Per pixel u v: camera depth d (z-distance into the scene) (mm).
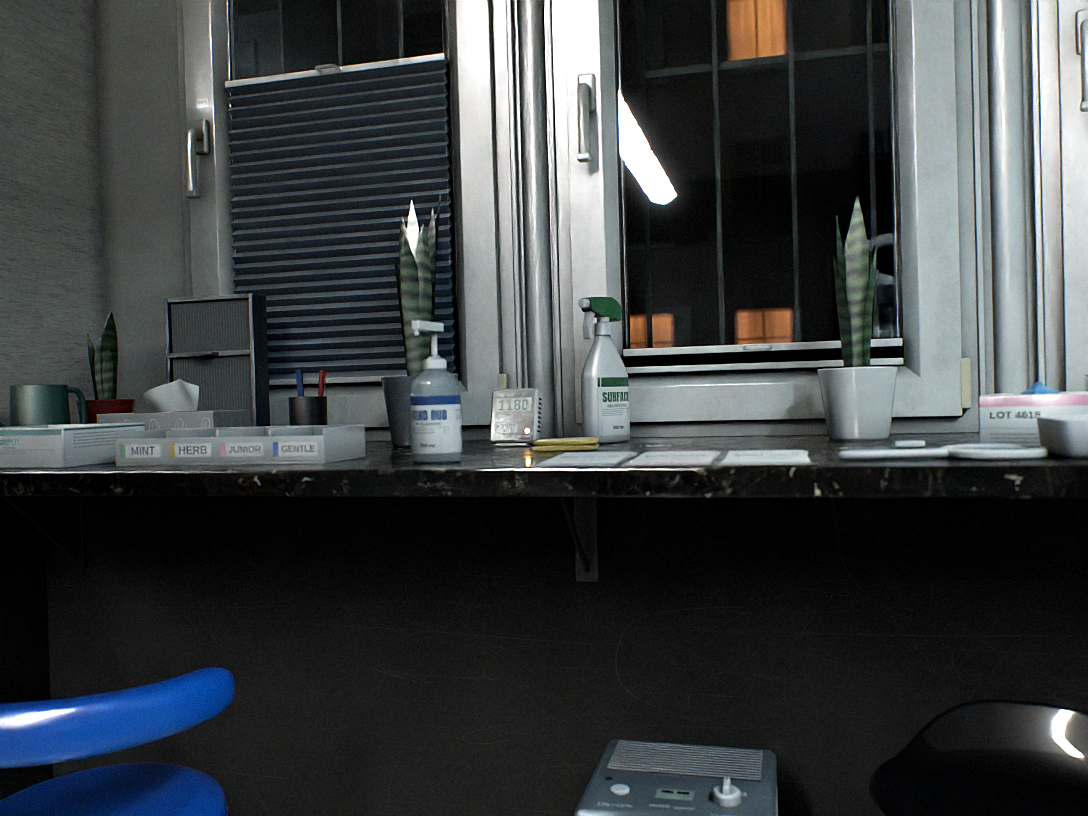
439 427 1209
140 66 1984
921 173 1557
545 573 1575
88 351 1832
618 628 1544
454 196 1798
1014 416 1172
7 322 1765
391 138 1808
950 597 1410
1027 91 1537
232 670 1737
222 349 1784
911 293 1574
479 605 1607
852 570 1446
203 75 1909
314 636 1691
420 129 1804
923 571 1419
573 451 1378
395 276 1829
